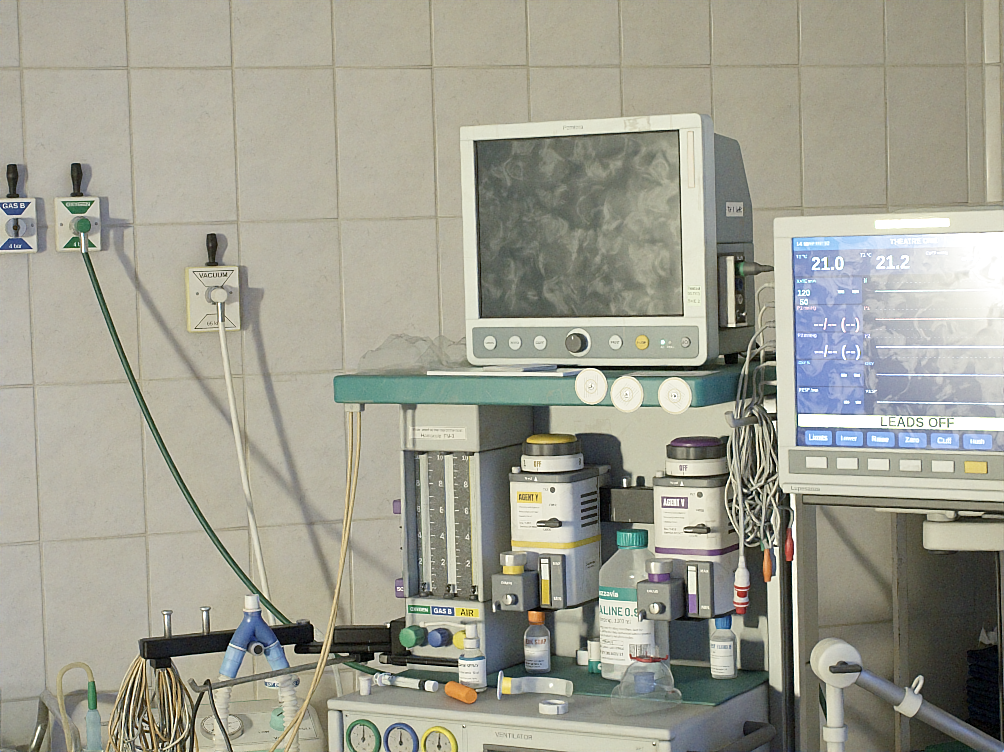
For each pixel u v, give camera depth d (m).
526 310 3.302
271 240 4.428
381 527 4.528
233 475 4.426
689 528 3.184
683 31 4.684
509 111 4.571
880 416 2.959
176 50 4.350
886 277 2.941
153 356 4.364
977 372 2.884
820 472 3.003
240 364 4.420
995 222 2.852
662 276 3.191
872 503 2.980
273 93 4.415
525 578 3.293
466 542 3.404
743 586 3.095
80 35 4.290
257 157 4.411
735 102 4.729
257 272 4.422
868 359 2.963
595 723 3.033
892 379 2.946
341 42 4.453
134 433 4.360
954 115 4.895
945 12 4.876
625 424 3.422
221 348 4.321
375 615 4.533
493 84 4.558
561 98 4.605
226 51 4.381
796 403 3.021
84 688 4.353
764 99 4.750
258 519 4.446
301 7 4.424
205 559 4.416
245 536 4.440
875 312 2.953
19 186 4.268
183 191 4.367
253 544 4.446
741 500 3.093
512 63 4.568
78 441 4.326
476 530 3.394
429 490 3.430
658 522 3.235
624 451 3.426
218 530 4.424
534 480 3.327
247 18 4.391
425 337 4.538
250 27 4.394
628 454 3.423
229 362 4.322
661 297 3.194
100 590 4.354
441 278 4.543
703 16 4.696
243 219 4.408
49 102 4.278
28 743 4.325
